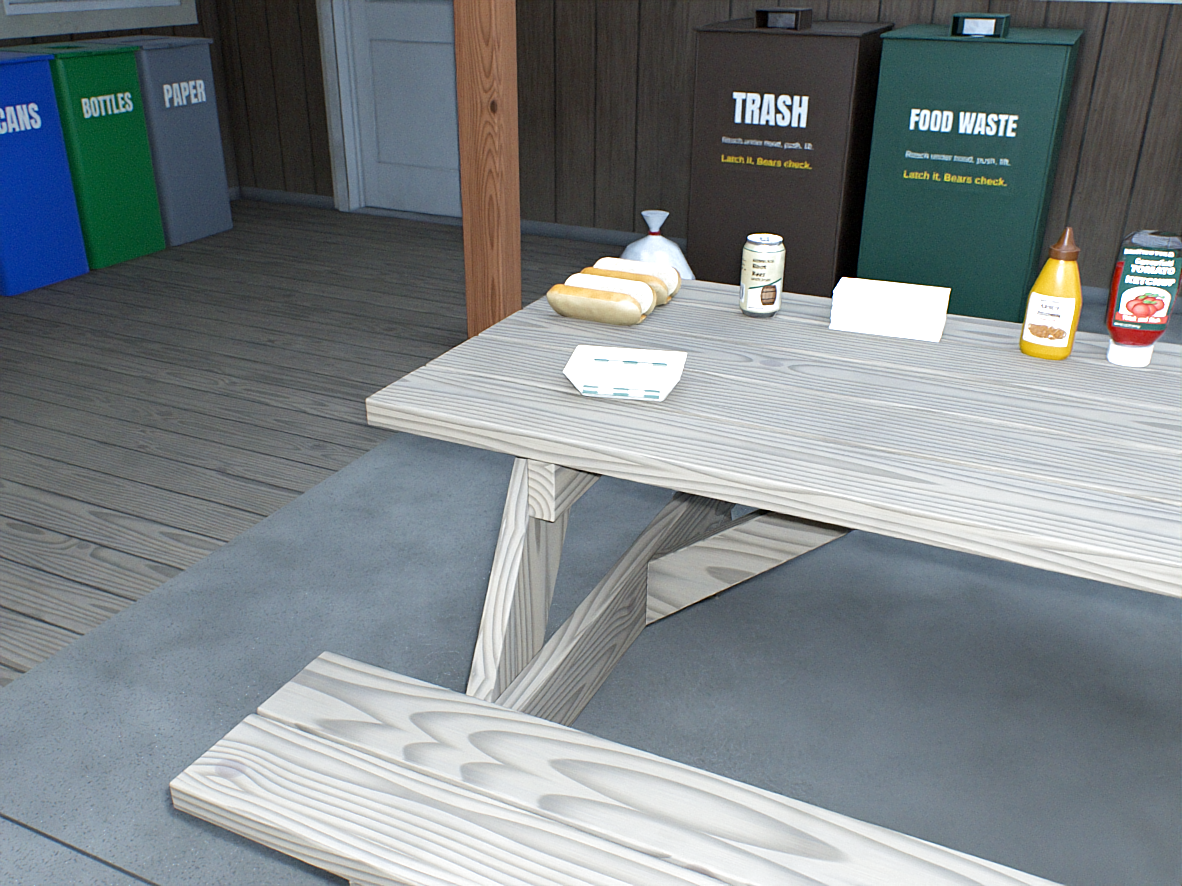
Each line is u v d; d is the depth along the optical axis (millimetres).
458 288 4434
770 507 1206
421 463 2943
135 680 2072
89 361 3640
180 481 2836
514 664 1428
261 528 2612
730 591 2370
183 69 4868
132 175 4721
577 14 4745
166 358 3670
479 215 3478
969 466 1238
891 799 1796
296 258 4839
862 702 2025
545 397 1409
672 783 1202
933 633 2230
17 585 2374
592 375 1376
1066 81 3595
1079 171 4132
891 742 1924
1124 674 2108
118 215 4693
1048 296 1517
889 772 1854
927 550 2536
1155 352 1580
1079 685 2076
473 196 3460
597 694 2042
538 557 1434
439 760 1234
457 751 1248
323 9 5276
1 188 4170
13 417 3209
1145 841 1715
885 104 3778
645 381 1369
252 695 2033
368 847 1115
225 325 3989
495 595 1391
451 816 1155
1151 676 2103
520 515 1387
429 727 1286
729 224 4188
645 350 1459
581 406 1383
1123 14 3880
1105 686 2074
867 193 3919
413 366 3616
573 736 1273
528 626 1446
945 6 4115
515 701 1390
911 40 3664
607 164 4953
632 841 1126
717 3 4472
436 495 2773
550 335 1632
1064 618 2283
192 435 3100
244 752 1244
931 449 1271
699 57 3993
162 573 2423
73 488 2796
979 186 3747
